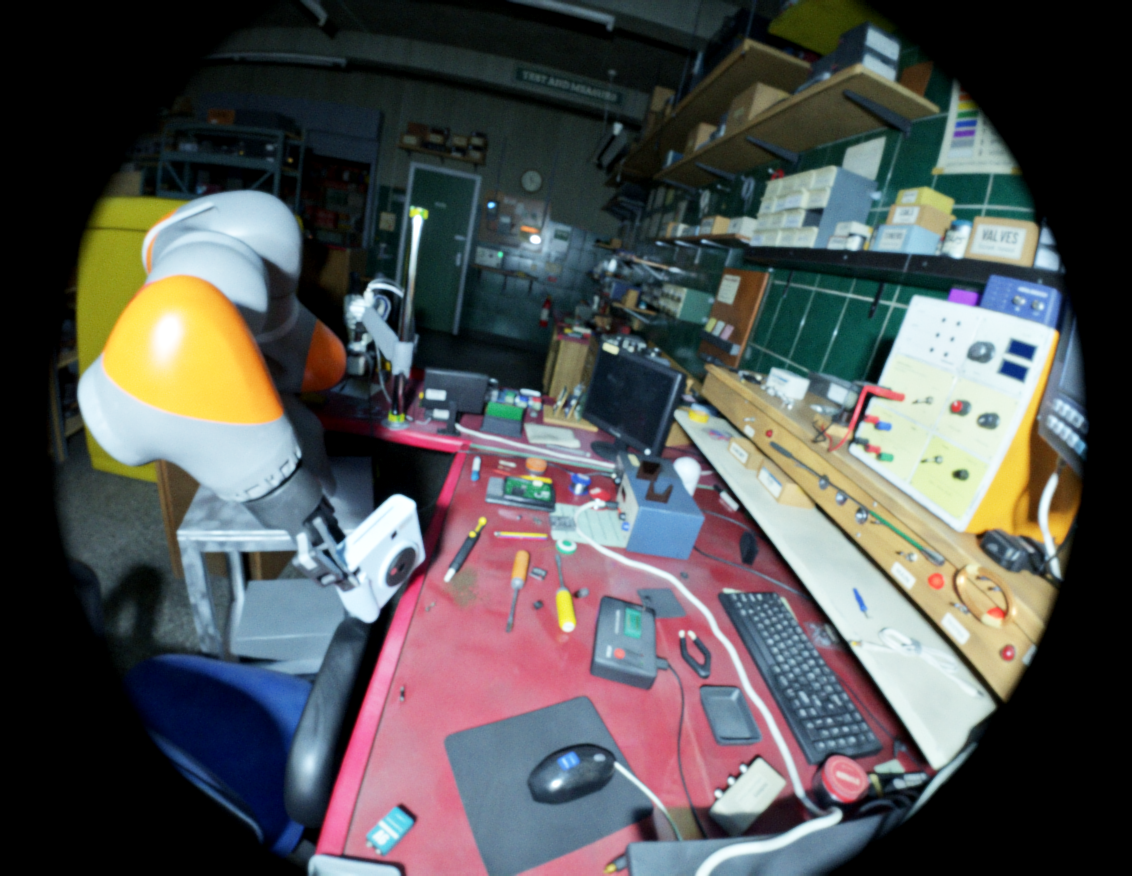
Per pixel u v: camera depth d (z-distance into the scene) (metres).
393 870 0.360
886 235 1.027
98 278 1.578
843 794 0.499
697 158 2.280
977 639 0.405
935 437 0.535
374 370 1.732
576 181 5.661
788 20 1.372
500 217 5.672
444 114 5.275
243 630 1.149
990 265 0.710
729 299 2.173
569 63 3.784
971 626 0.416
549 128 5.411
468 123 5.333
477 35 3.522
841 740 0.601
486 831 0.435
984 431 0.467
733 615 0.851
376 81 5.071
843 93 1.132
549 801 0.473
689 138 2.433
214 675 0.816
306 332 0.887
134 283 1.618
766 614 0.853
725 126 1.902
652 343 3.327
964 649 0.417
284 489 0.428
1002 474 0.454
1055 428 0.345
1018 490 0.465
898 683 0.450
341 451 1.940
